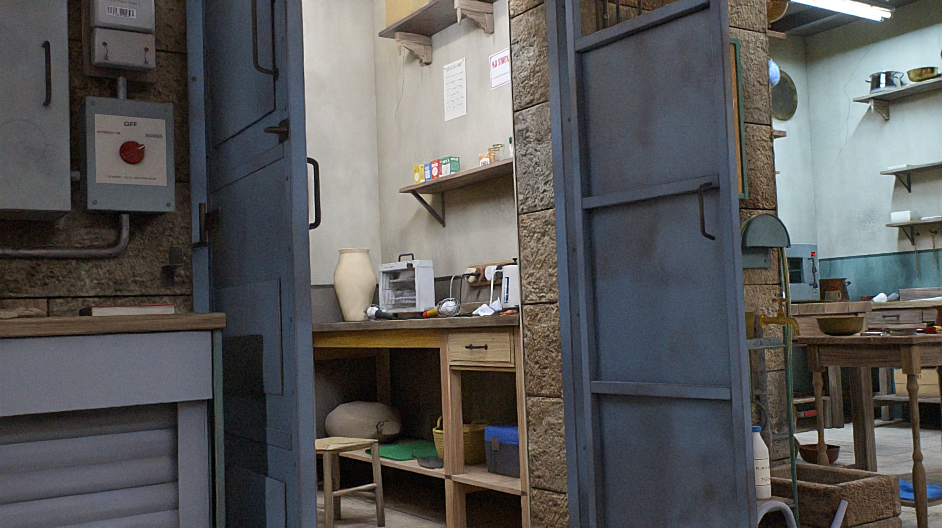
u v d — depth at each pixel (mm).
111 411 1776
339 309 5191
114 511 1747
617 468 2725
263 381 1852
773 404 3347
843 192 7320
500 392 4379
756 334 3302
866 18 7163
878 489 2983
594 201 2765
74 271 2103
